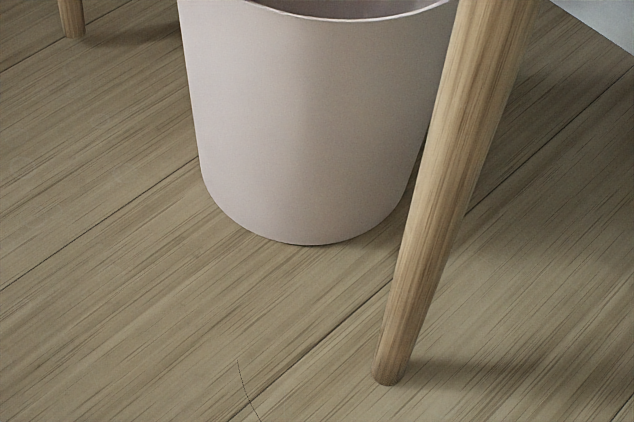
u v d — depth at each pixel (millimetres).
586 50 874
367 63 529
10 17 827
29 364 621
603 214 752
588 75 852
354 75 536
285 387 631
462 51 379
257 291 675
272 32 510
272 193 647
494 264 710
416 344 661
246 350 645
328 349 652
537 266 713
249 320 660
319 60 522
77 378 619
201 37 557
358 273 693
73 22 783
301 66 528
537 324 681
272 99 559
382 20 496
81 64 798
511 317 683
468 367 654
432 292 536
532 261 716
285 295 676
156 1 857
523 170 772
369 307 676
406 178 702
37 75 786
